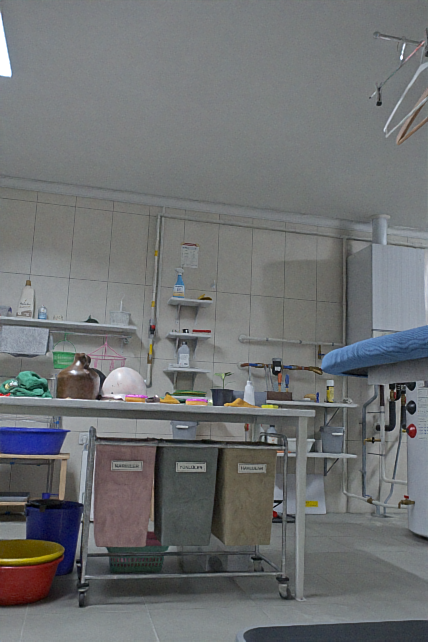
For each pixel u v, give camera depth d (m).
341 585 2.724
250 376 4.773
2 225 4.609
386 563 3.192
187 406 2.468
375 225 5.133
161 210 4.943
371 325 4.734
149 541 2.826
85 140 3.951
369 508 4.980
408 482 4.038
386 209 4.992
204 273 4.948
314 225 5.265
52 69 3.145
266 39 2.824
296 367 4.870
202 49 2.921
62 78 3.226
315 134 3.739
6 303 4.526
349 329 5.114
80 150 4.106
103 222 4.807
